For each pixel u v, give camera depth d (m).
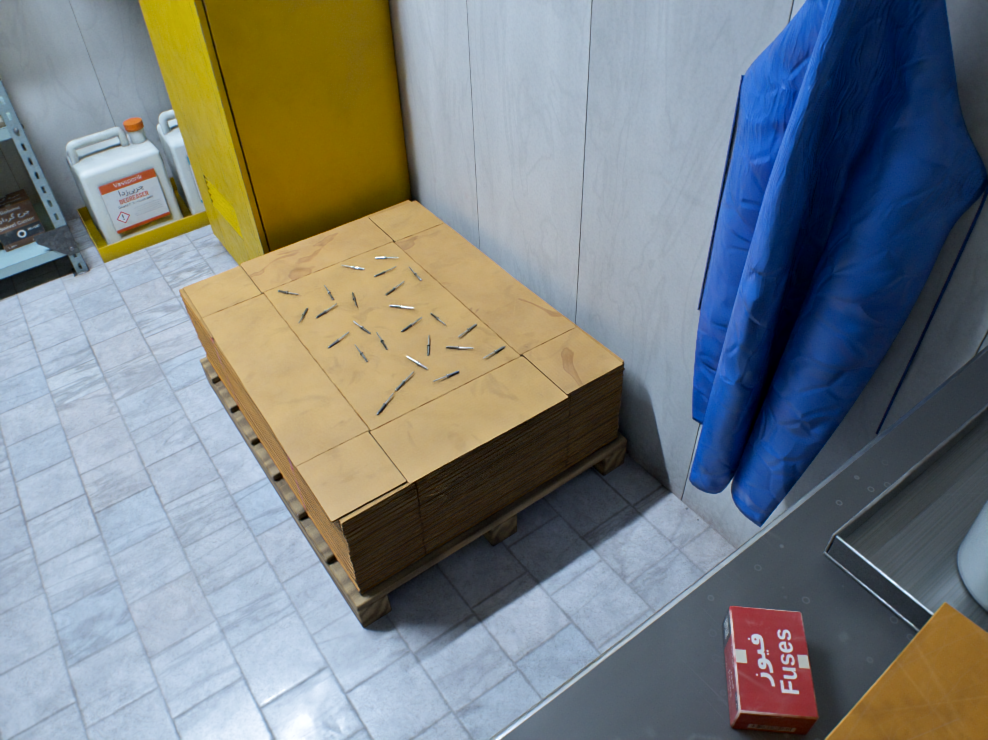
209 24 1.589
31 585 1.574
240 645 1.462
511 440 1.464
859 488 0.601
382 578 1.454
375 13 1.805
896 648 0.497
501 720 1.338
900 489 0.586
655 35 1.168
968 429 0.626
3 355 2.170
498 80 1.580
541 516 1.676
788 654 0.470
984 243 0.875
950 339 0.968
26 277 2.481
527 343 1.616
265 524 1.683
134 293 2.382
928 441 0.635
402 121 2.027
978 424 0.642
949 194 0.835
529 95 1.512
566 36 1.342
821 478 1.284
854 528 0.561
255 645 1.462
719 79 1.103
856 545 0.556
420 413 1.468
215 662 1.436
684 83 1.162
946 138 0.795
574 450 1.634
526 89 1.512
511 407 1.472
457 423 1.445
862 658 0.493
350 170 2.014
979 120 0.819
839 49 0.753
